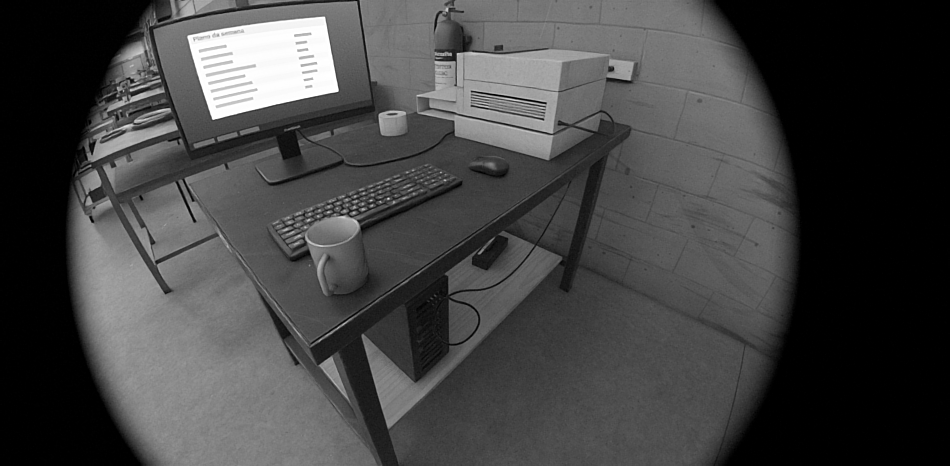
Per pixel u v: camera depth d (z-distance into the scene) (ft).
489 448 3.450
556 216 5.846
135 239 4.945
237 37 2.245
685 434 3.326
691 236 4.301
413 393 3.373
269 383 4.175
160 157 5.784
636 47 3.791
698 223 4.161
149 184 4.834
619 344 4.479
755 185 3.437
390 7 6.375
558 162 2.908
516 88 2.864
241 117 2.493
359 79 3.011
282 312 1.533
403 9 6.169
